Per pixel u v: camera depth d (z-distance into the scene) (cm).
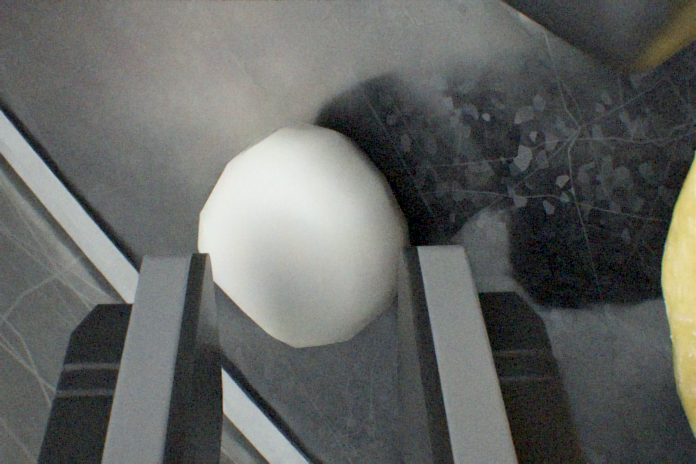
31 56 16.5
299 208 12.2
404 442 11.8
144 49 14.9
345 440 15.9
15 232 17.1
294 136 12.4
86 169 16.9
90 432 9.6
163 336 10.1
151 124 15.4
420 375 9.7
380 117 12.9
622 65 8.6
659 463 12.6
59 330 16.5
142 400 9.3
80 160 16.9
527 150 11.9
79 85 16.1
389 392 14.9
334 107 13.3
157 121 15.3
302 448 16.7
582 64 11.0
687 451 12.3
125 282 17.0
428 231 13.2
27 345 16.1
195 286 10.8
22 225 17.2
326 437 16.2
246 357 16.5
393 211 12.6
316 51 13.0
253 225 12.6
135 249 17.0
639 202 11.3
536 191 12.0
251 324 16.1
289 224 12.3
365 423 15.5
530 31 11.2
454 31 11.7
